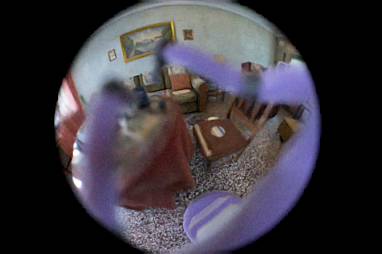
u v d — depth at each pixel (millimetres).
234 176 780
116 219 52
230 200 323
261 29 910
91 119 81
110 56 1079
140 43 1144
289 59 997
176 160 353
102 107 97
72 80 792
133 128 309
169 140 320
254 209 66
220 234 63
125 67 1410
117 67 1334
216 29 1148
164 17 834
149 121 348
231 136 635
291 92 83
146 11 608
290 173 56
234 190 667
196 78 1488
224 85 203
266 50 1406
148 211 554
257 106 477
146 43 1184
